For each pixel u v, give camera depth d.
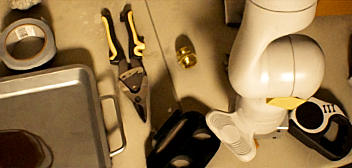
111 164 0.724
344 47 0.910
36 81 0.793
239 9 0.891
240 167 0.781
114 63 0.836
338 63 0.891
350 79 0.867
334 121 0.826
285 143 0.807
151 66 0.853
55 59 0.843
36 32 0.845
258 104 0.522
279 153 0.798
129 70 0.826
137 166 0.768
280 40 0.445
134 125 0.799
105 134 0.745
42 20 0.878
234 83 0.457
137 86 0.816
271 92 0.449
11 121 0.779
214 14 0.916
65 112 0.796
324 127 0.788
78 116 0.795
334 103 0.850
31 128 0.777
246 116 0.575
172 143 0.791
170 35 0.885
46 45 0.804
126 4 0.909
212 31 0.897
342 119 0.803
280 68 0.434
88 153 0.767
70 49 0.855
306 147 0.807
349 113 0.844
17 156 0.752
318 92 0.858
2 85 0.776
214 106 0.828
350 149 0.778
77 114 0.796
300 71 0.433
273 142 0.806
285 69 0.433
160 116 0.811
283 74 0.435
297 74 0.434
